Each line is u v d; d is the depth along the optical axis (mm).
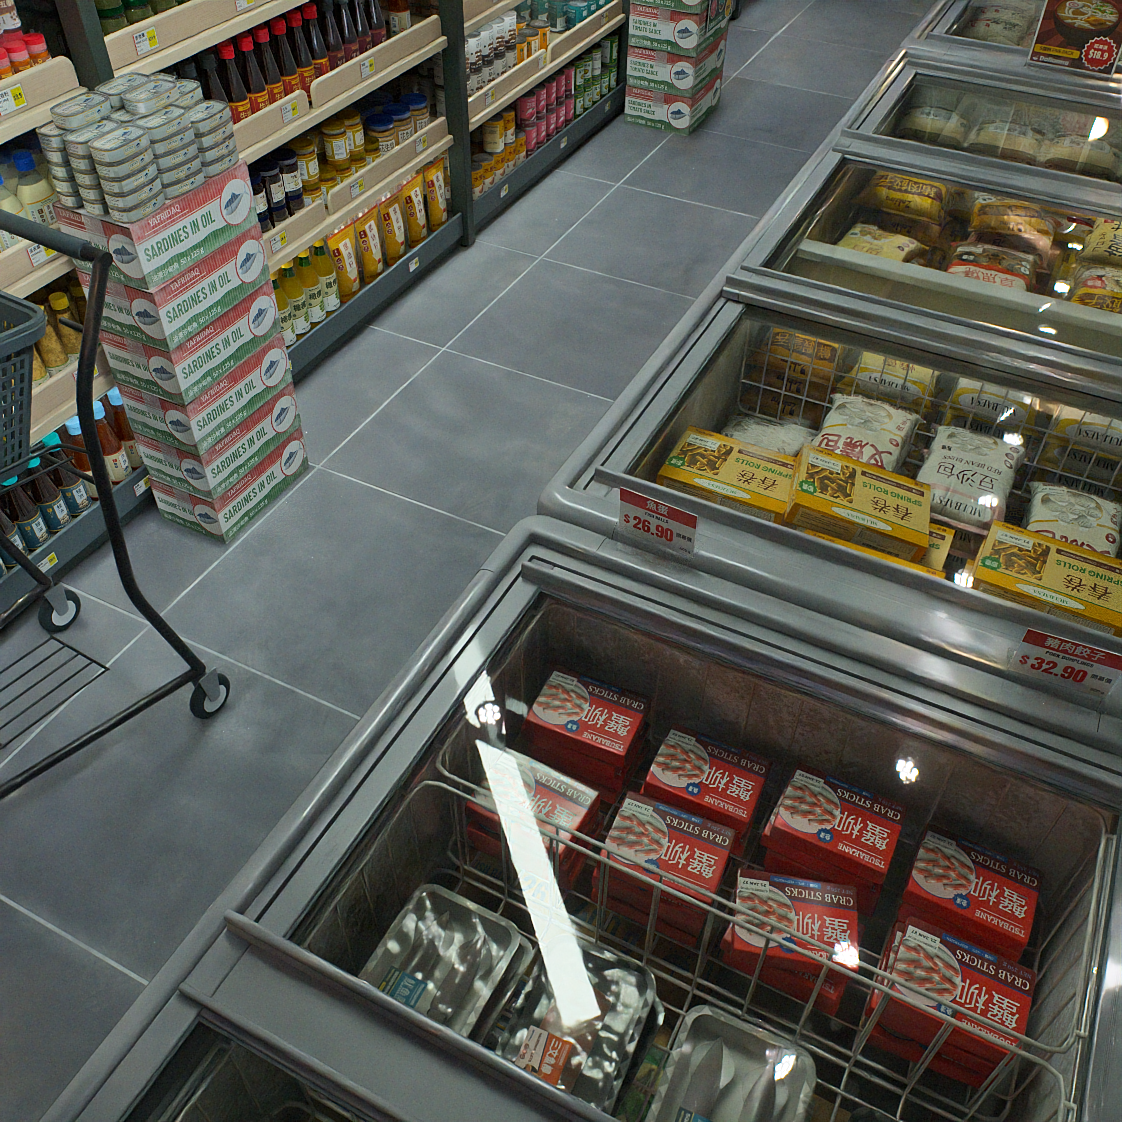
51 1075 1645
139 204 1932
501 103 3468
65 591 2261
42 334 1528
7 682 2196
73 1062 1660
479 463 2727
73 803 1993
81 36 1965
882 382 1843
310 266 2872
